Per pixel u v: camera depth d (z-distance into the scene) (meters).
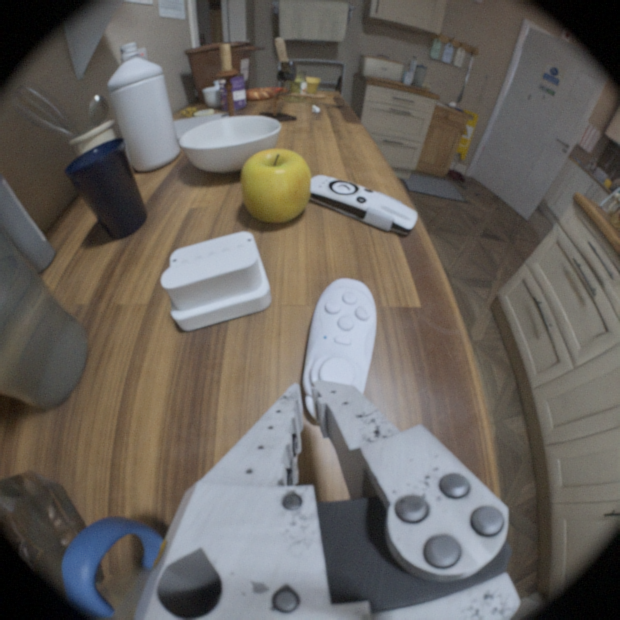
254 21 1.179
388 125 1.650
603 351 0.521
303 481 0.131
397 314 0.201
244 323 0.190
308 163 0.343
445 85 1.611
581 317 0.646
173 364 0.168
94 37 0.157
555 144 1.339
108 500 0.106
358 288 0.186
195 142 0.311
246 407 0.156
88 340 0.170
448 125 1.763
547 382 0.817
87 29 0.137
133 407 0.146
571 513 0.447
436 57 1.358
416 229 0.267
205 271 0.157
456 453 0.140
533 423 0.889
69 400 0.139
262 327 0.189
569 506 0.474
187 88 0.637
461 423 0.152
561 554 0.378
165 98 0.264
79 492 0.102
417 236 0.260
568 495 0.505
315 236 0.248
